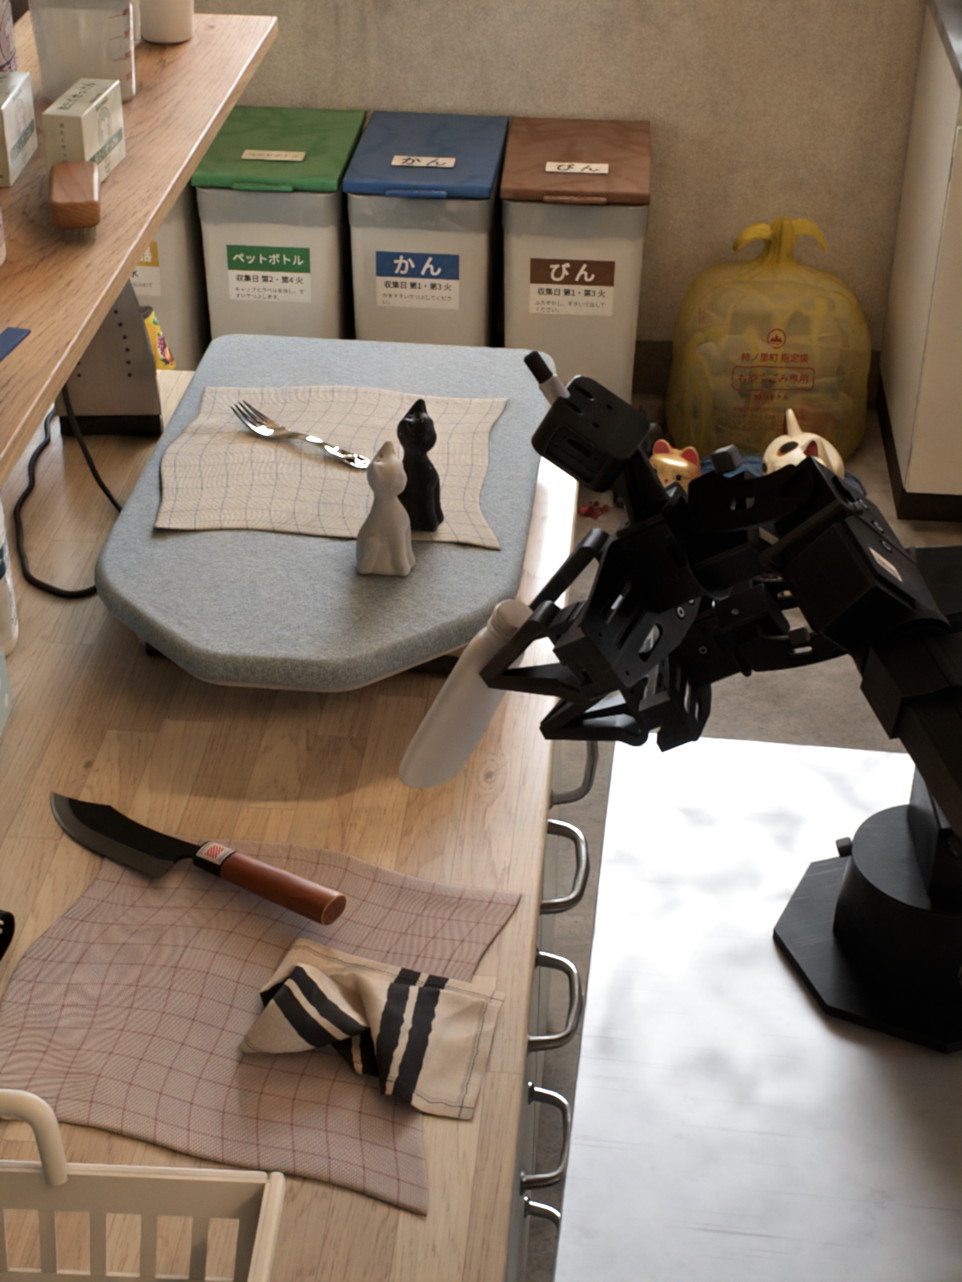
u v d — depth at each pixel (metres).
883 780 1.614
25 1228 1.183
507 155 3.617
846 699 3.188
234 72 1.815
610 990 1.401
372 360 2.023
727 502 0.987
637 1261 1.201
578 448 0.989
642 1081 1.327
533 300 3.594
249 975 1.369
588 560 1.084
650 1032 1.366
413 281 3.595
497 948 1.398
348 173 3.526
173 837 1.480
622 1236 1.217
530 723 1.631
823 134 3.817
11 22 1.656
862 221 3.901
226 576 1.658
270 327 3.669
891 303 3.914
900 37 3.709
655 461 3.512
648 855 1.529
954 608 1.244
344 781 1.561
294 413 1.916
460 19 3.760
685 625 1.048
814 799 1.592
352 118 3.784
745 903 1.482
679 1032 1.366
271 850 1.485
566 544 1.881
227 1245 1.174
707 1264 1.199
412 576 1.661
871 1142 1.284
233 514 1.745
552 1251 2.245
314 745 1.601
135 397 2.024
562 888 2.782
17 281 1.396
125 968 1.374
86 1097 1.271
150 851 1.469
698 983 1.408
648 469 1.002
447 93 3.837
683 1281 1.189
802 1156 1.273
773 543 1.003
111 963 1.379
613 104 3.821
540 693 1.056
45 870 1.464
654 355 4.084
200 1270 0.953
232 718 1.632
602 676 0.990
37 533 1.886
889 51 3.724
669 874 1.510
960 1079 1.332
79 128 1.513
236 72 1.815
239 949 1.392
